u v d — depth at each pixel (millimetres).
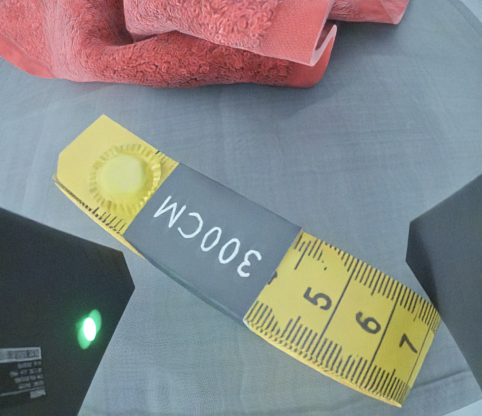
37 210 99
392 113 104
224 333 78
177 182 72
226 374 73
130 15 85
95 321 60
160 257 65
